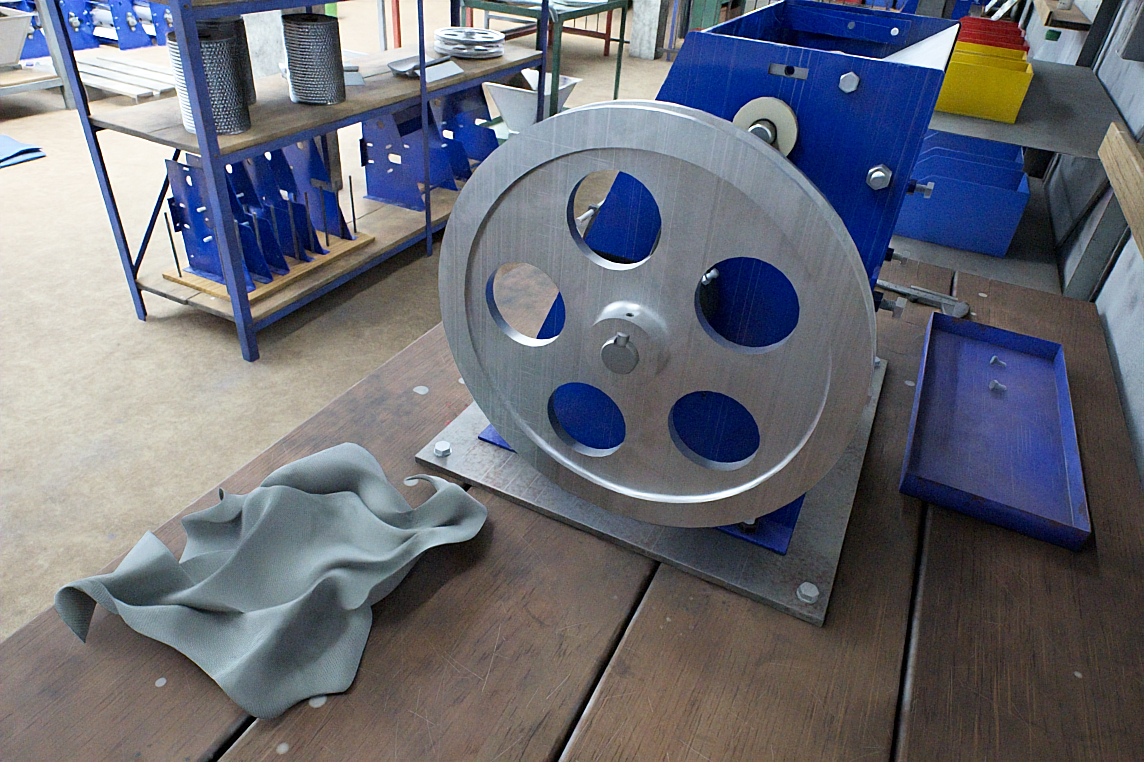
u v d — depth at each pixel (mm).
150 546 513
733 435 599
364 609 517
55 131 3951
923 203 1396
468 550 587
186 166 2240
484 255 513
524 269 1012
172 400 2127
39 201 3193
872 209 470
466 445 682
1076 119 1229
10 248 2817
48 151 3697
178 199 2330
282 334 2462
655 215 536
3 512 1731
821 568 589
